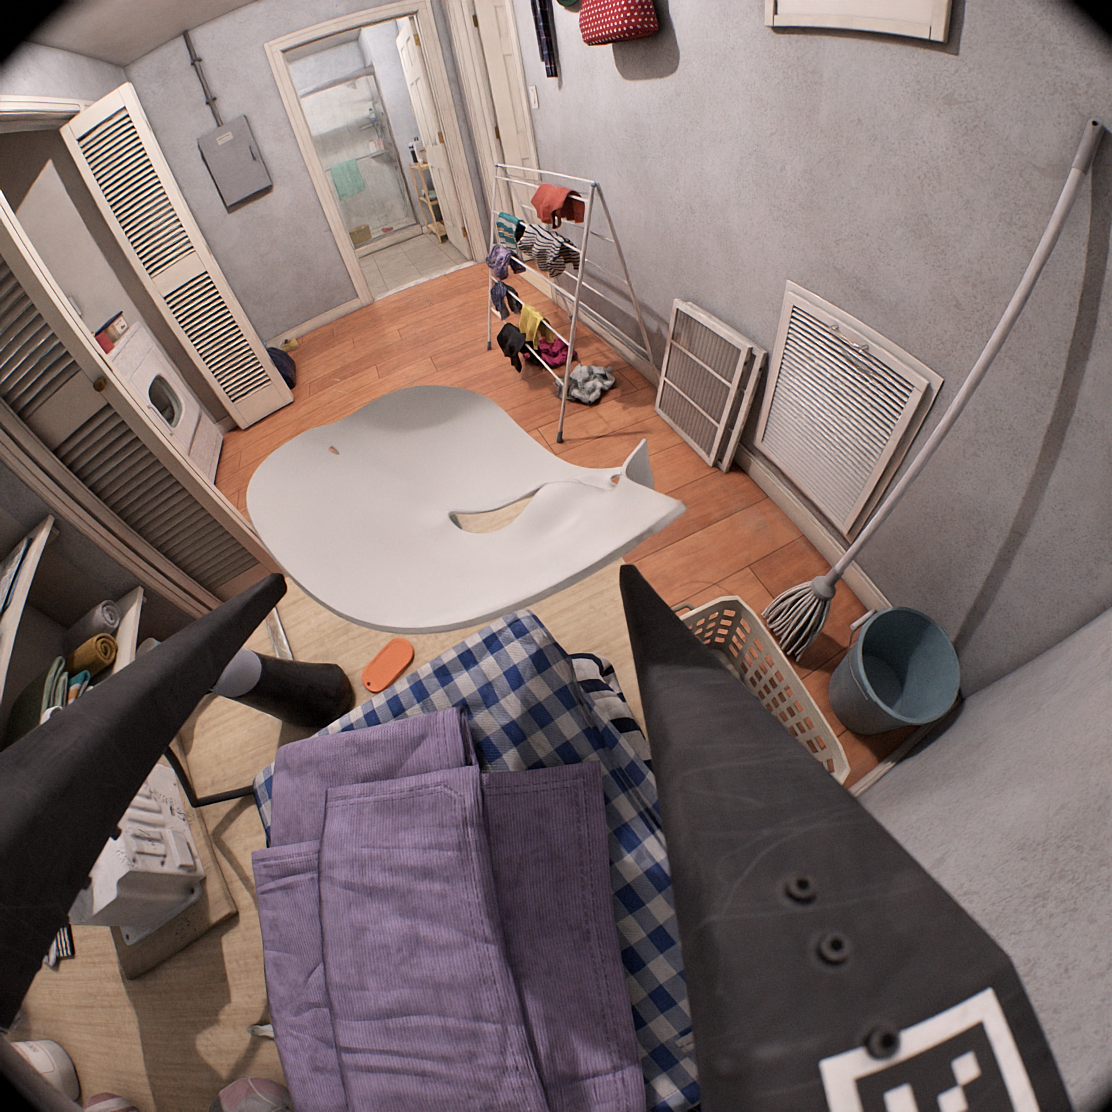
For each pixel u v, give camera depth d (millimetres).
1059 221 294
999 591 749
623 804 188
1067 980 89
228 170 1654
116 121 706
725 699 61
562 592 347
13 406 559
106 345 1220
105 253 1158
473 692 221
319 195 2139
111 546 872
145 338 1500
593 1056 118
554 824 177
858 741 1025
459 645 237
